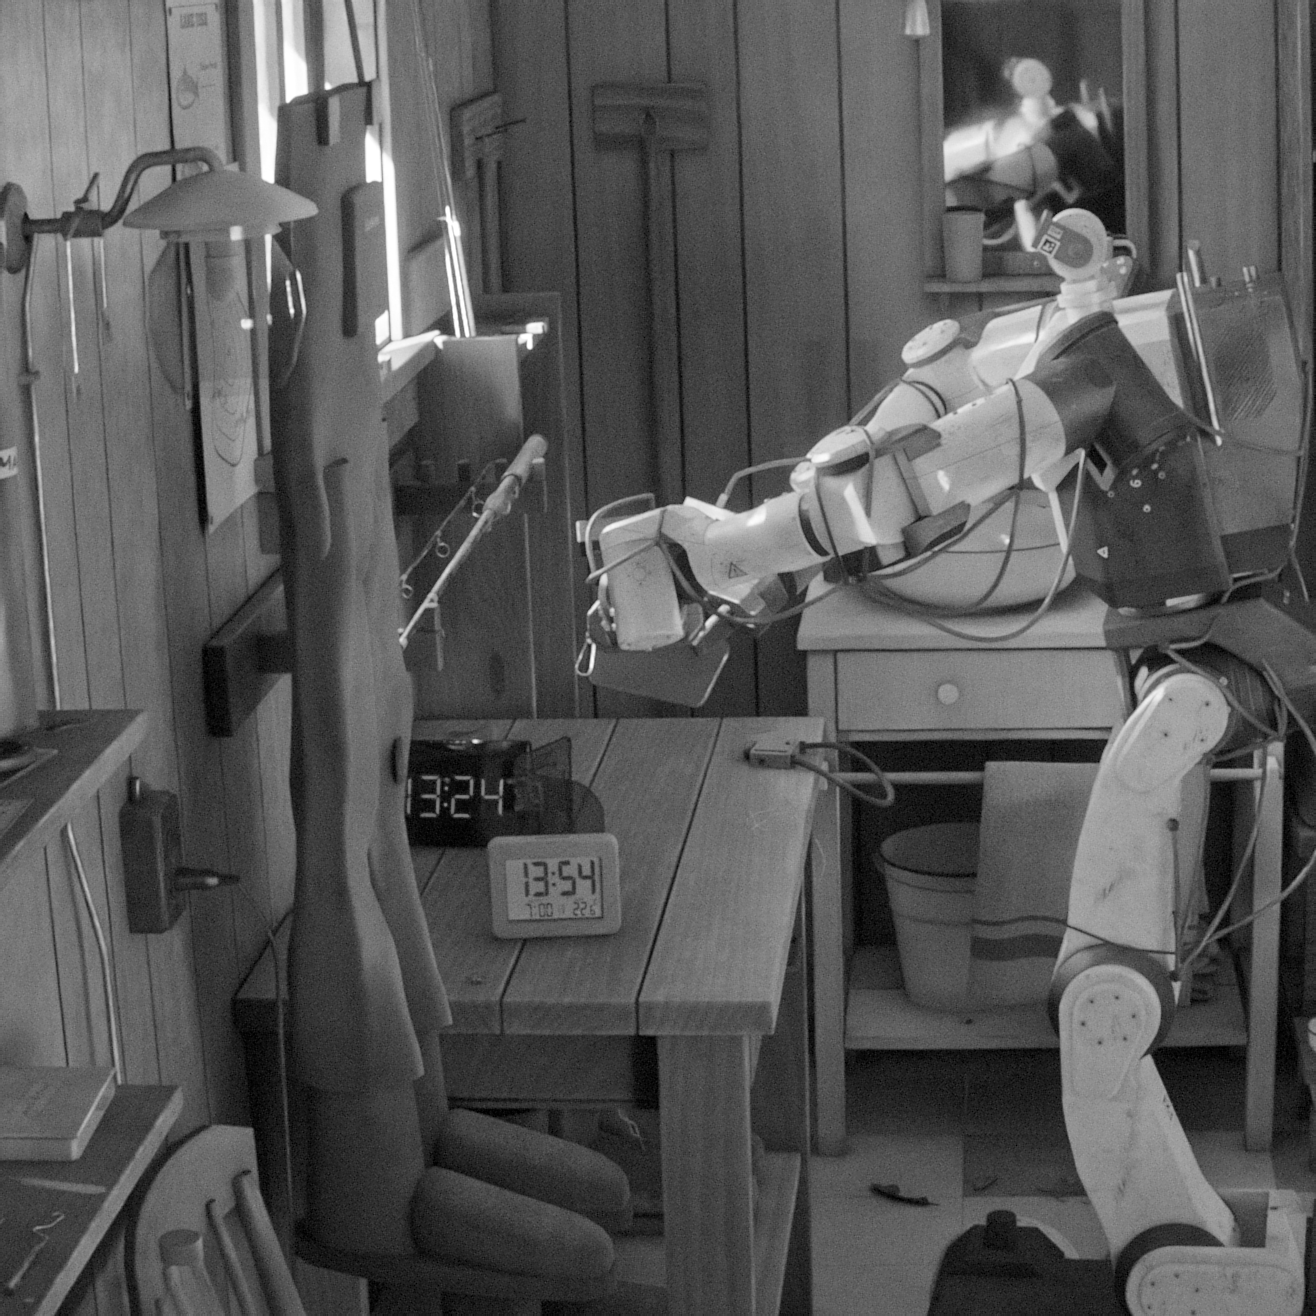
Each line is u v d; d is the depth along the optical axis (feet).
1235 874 15.627
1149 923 11.065
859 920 16.076
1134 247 14.893
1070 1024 11.082
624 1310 10.955
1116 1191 11.353
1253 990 14.524
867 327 15.292
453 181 13.959
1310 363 10.929
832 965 14.700
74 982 8.032
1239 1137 14.917
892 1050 16.213
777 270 15.265
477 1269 8.848
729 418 15.478
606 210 15.274
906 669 14.292
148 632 8.821
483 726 12.711
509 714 12.903
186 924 9.197
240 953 9.862
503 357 12.524
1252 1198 11.705
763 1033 9.555
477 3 14.626
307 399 8.169
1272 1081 14.630
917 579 14.374
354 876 8.680
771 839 11.102
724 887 10.602
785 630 15.724
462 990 9.708
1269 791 14.270
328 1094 8.755
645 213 15.126
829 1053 14.815
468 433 12.619
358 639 8.591
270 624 10.008
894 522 9.710
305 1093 9.872
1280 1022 15.962
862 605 14.794
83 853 8.142
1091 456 10.114
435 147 13.500
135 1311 7.429
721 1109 9.740
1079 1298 12.082
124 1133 6.889
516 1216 8.857
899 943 15.181
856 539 9.685
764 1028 9.550
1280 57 14.741
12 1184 6.615
